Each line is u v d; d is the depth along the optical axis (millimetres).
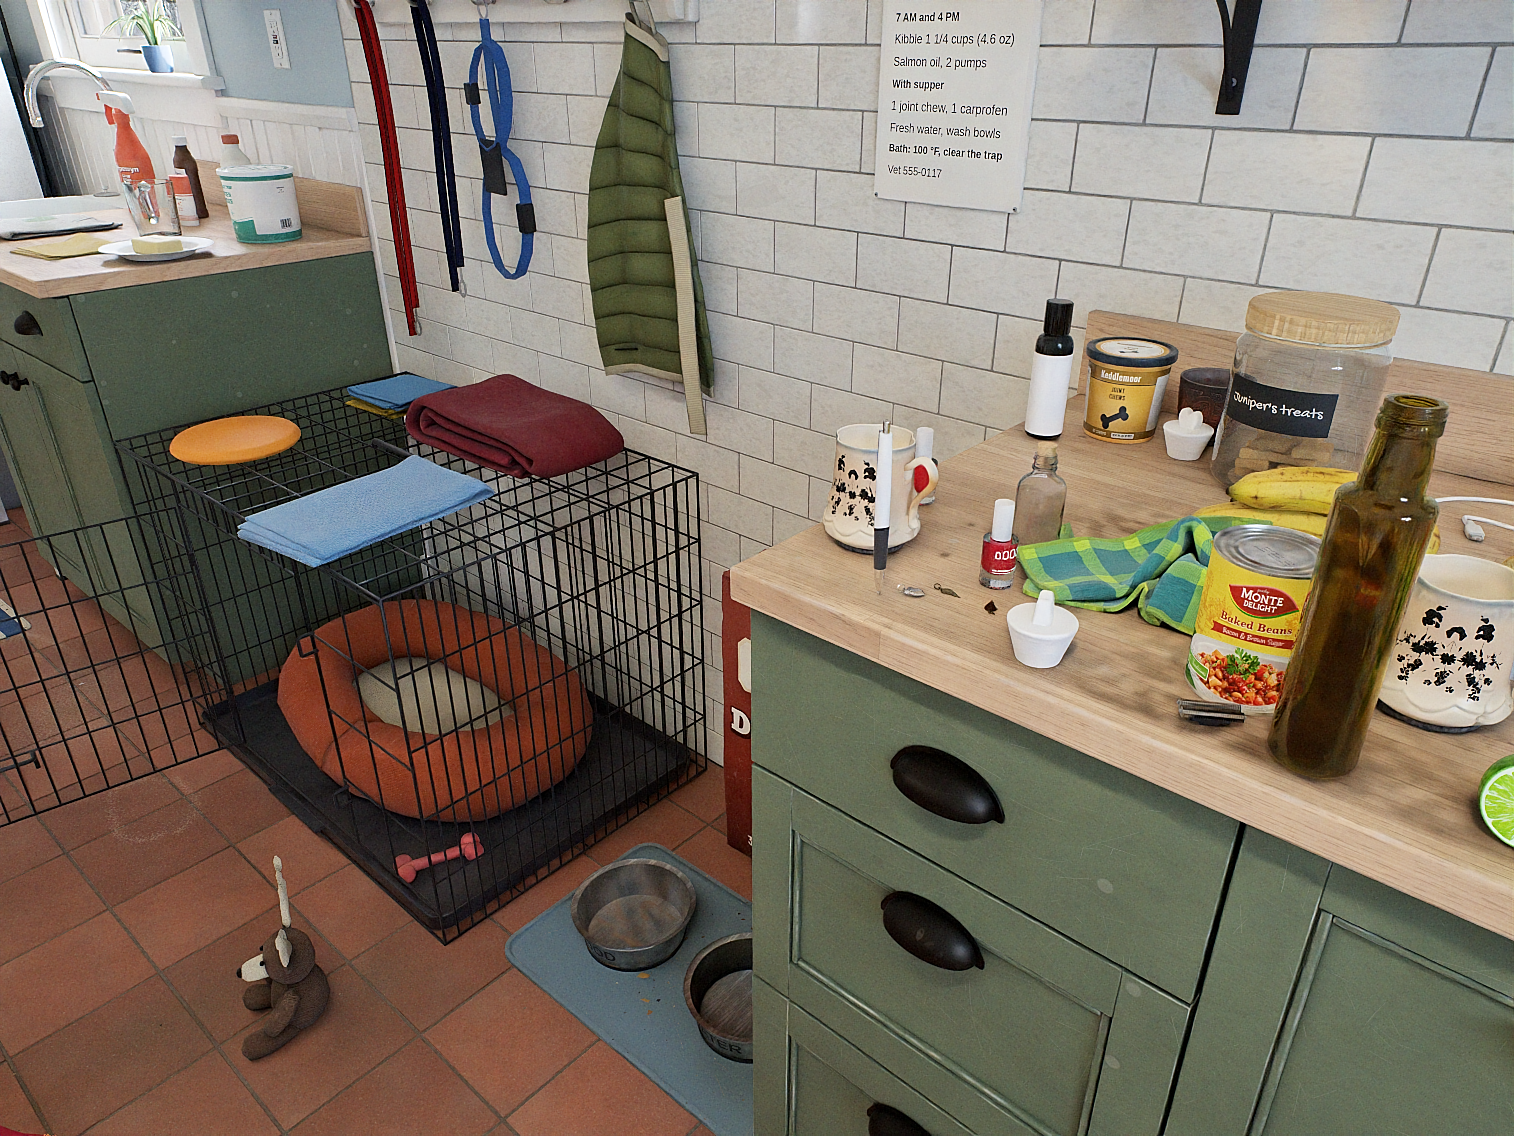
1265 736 658
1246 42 1050
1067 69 1177
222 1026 1555
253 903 1772
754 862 1036
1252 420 967
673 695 1928
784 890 1018
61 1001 1598
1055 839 766
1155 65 1116
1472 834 578
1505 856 563
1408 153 996
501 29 1777
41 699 2316
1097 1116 837
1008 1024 881
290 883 1813
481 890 1707
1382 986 644
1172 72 1107
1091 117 1178
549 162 1813
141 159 2464
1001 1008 880
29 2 3038
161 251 2027
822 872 981
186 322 2058
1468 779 621
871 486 855
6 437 2520
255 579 2324
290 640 2433
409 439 2488
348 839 1892
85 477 2201
